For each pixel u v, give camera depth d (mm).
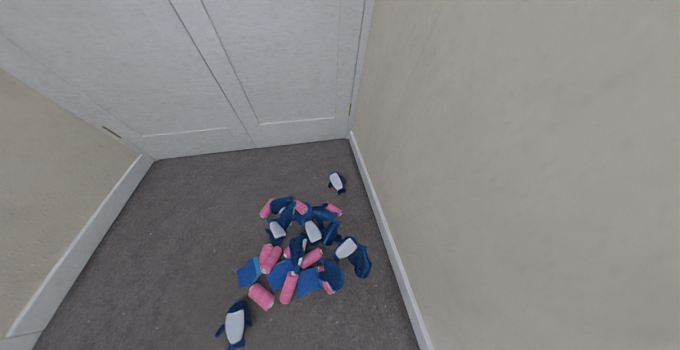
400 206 495
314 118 840
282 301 490
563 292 166
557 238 167
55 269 495
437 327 387
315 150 948
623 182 125
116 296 513
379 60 506
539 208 178
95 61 485
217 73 572
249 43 524
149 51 492
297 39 540
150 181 792
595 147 136
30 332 432
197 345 451
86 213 593
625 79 118
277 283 524
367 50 587
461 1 232
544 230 176
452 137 280
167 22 440
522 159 188
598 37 127
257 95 679
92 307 493
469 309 288
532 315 196
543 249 179
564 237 161
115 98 583
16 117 463
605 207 135
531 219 186
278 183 800
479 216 249
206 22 456
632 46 113
